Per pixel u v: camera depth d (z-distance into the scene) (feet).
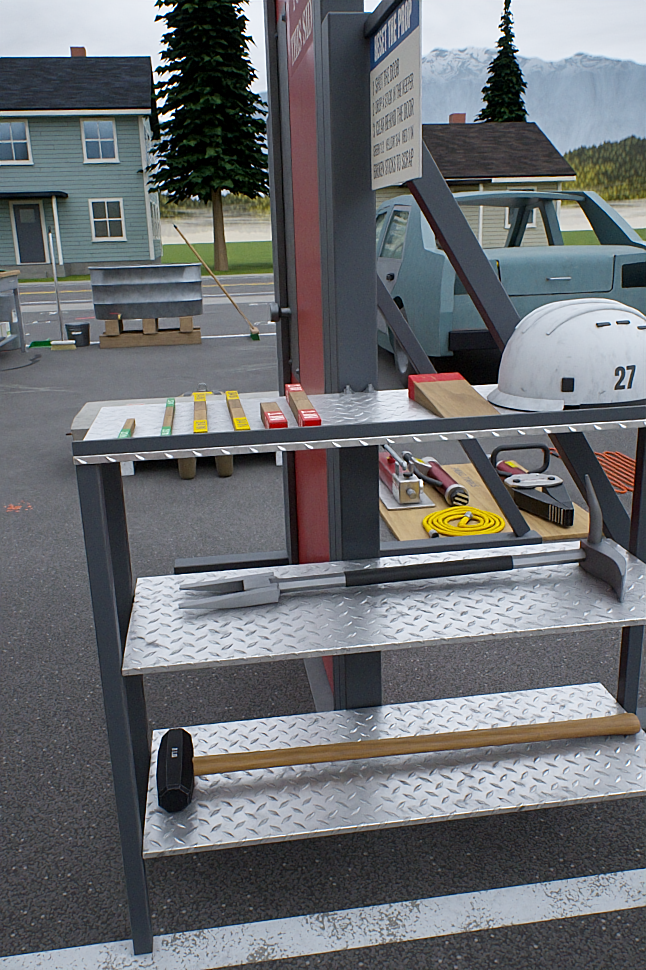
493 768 4.803
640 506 4.980
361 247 4.654
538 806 4.506
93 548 3.757
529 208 23.977
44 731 6.482
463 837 5.201
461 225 4.740
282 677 7.160
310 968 4.307
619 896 4.701
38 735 6.432
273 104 7.561
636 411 3.932
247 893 4.813
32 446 15.671
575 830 5.229
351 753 4.807
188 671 7.312
